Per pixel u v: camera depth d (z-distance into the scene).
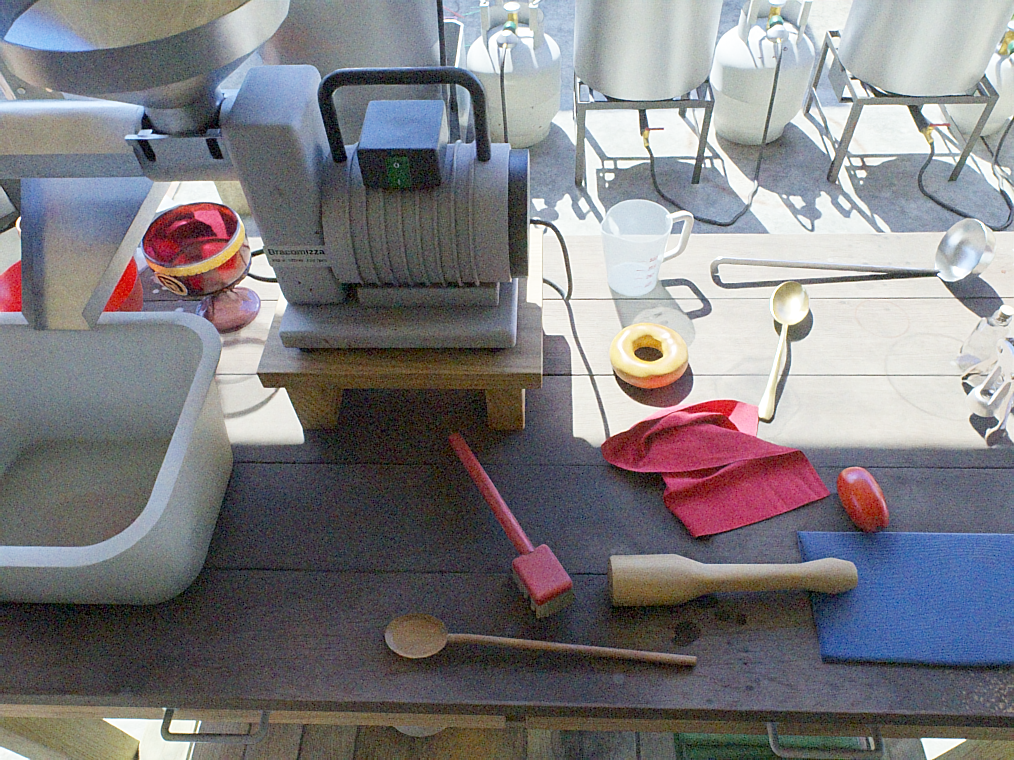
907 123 2.612
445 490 0.903
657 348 1.012
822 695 0.744
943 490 0.879
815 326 1.043
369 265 0.796
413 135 0.737
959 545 0.834
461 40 2.481
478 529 0.869
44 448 0.958
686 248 1.150
